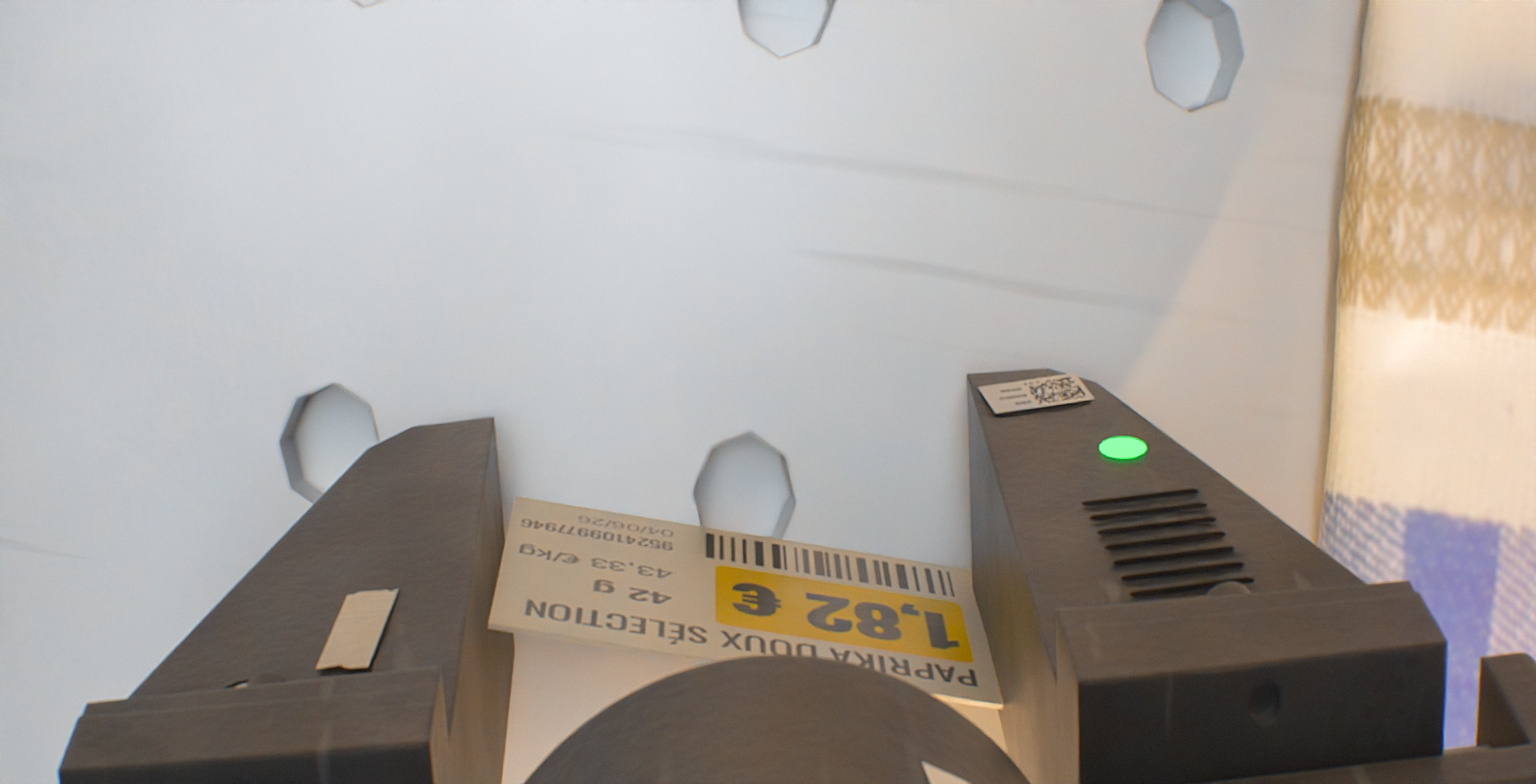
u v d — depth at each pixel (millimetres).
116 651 303
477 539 264
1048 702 234
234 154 301
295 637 247
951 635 287
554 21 302
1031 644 245
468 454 284
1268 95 307
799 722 189
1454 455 296
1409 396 297
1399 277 295
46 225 300
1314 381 309
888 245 306
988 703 271
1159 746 215
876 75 305
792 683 195
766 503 319
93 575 302
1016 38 305
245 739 214
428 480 278
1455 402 296
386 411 303
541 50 302
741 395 306
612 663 306
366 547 264
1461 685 297
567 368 304
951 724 198
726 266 305
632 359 305
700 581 289
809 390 306
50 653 303
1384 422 297
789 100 304
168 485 302
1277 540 251
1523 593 297
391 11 301
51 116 299
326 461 315
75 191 300
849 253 306
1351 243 299
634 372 305
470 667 249
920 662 278
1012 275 307
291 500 303
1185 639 218
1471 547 297
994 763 198
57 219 300
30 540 302
